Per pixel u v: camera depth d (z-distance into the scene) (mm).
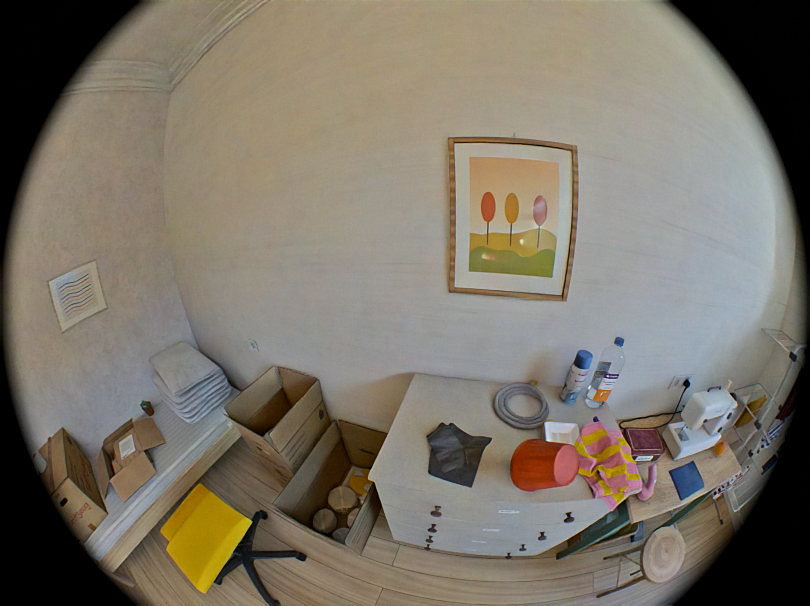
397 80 541
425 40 448
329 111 639
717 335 408
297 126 689
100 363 685
